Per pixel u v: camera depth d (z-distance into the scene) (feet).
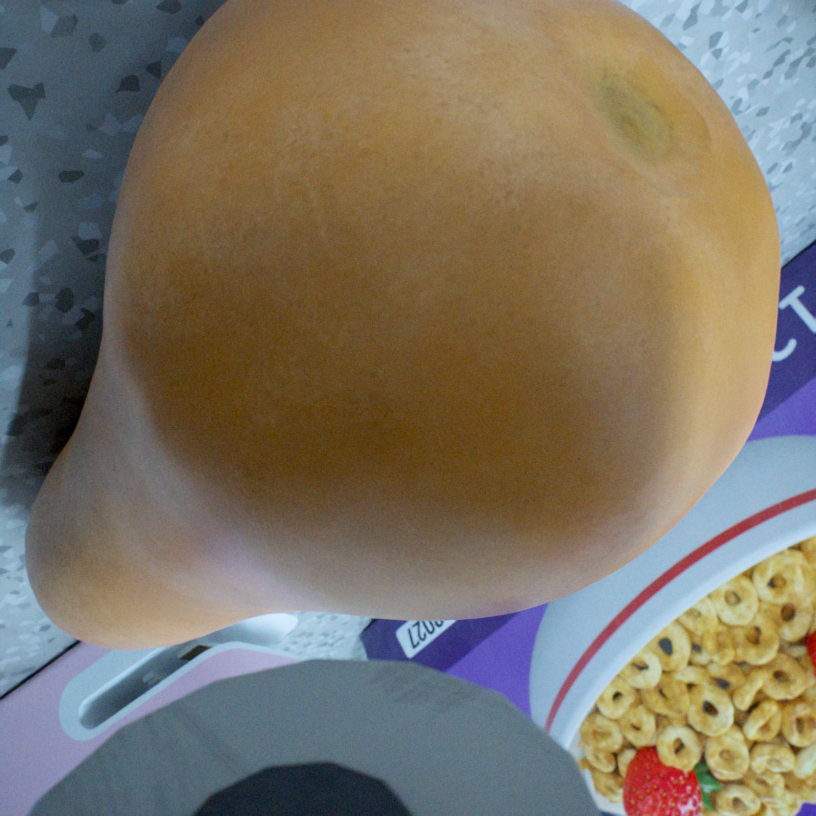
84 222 0.419
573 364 0.263
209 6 0.369
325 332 0.260
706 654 0.758
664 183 0.295
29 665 0.697
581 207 0.265
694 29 0.504
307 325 0.261
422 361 0.257
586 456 0.273
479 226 0.256
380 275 0.256
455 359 0.257
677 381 0.280
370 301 0.257
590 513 0.283
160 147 0.290
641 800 0.774
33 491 0.546
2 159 0.378
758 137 0.607
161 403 0.298
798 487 0.735
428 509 0.274
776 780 0.720
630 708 0.787
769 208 0.330
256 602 0.386
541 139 0.266
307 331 0.262
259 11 0.293
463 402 0.260
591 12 0.317
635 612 0.794
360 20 0.275
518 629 0.850
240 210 0.268
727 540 0.759
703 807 0.747
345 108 0.262
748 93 0.568
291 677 0.166
